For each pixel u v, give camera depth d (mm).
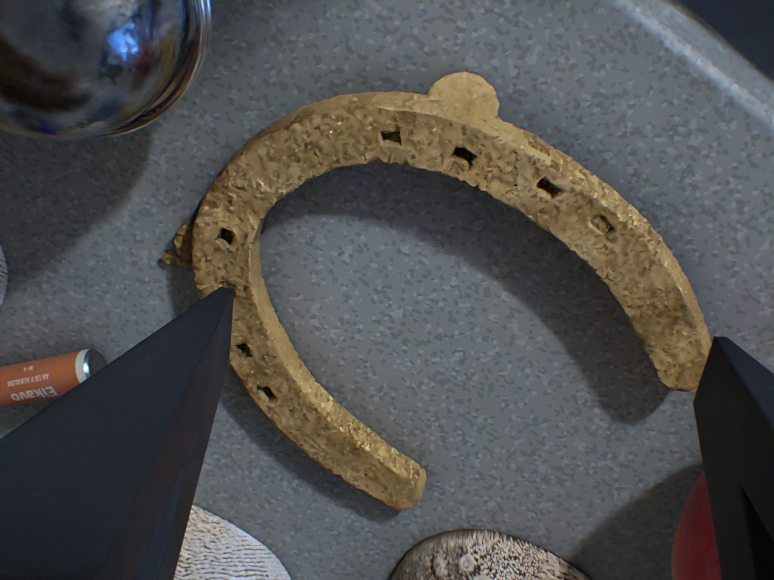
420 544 532
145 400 142
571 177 414
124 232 483
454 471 511
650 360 445
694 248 439
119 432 136
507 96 424
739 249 435
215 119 450
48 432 134
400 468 504
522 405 487
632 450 488
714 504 166
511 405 488
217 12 429
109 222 482
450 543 522
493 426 495
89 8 366
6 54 370
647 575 519
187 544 542
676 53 405
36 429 134
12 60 371
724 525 162
